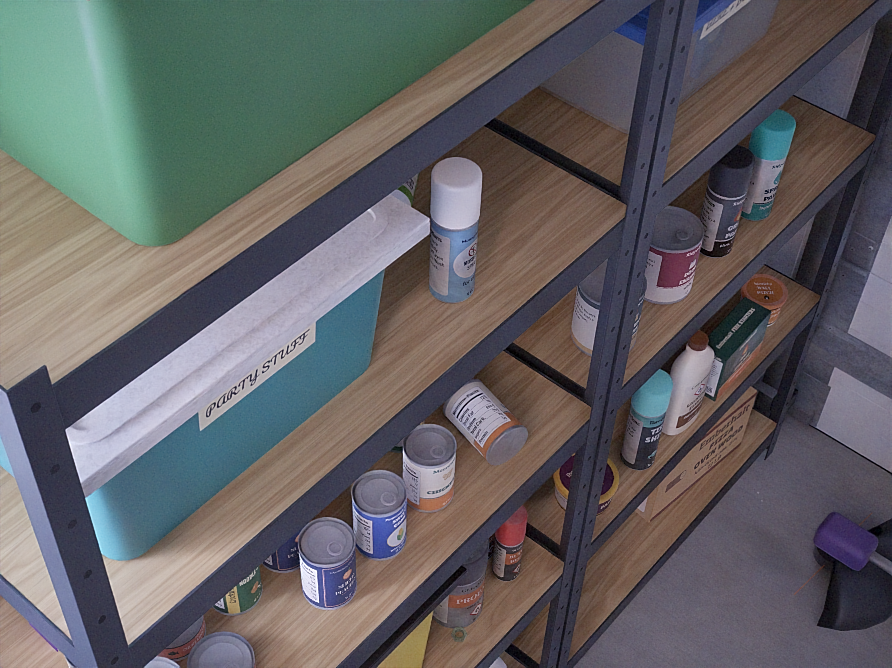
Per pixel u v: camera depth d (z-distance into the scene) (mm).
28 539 1355
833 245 2748
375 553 1828
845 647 2886
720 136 1836
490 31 1319
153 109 980
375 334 1563
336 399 1494
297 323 1274
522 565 2358
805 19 2039
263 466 1427
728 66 1950
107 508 1246
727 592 2971
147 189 1036
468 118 1265
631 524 2956
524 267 1648
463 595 2188
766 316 2624
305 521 1432
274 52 1056
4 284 1060
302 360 1373
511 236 1686
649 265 2147
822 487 3178
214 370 1222
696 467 2972
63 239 1097
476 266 1647
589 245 1679
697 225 2153
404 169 1221
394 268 1640
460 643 2249
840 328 3043
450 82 1260
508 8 1316
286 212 1128
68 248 1090
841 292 2980
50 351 1013
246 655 1694
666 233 2138
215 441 1324
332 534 1740
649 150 1650
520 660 2754
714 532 3080
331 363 1432
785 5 2063
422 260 1651
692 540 3063
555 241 1682
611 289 1858
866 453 3218
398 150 1196
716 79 1927
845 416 3194
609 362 1944
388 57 1192
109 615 1208
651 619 2918
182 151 1034
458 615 2234
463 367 1551
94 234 1102
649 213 1762
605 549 2908
